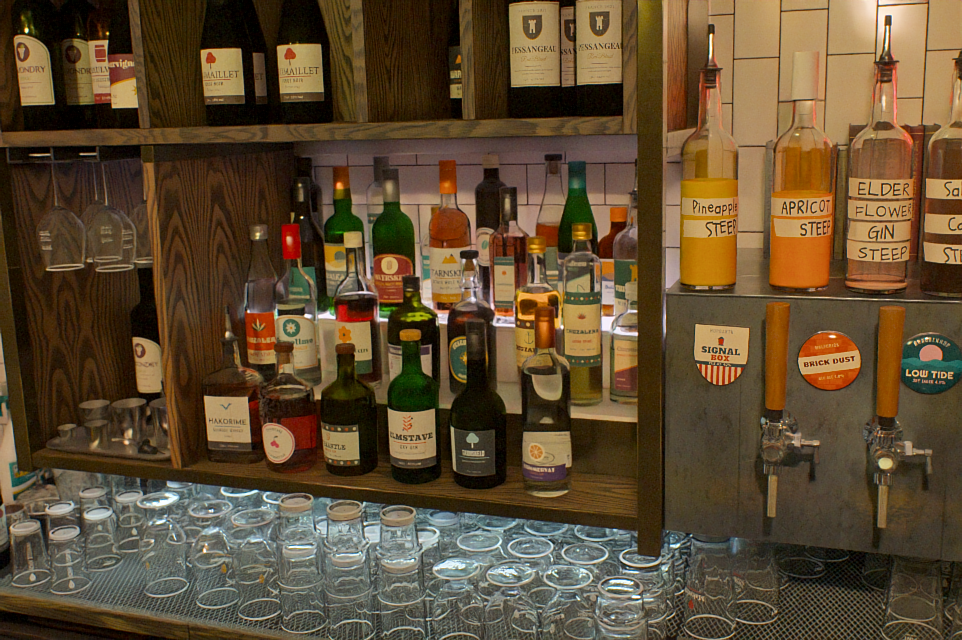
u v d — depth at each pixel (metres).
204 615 1.718
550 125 1.443
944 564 1.687
